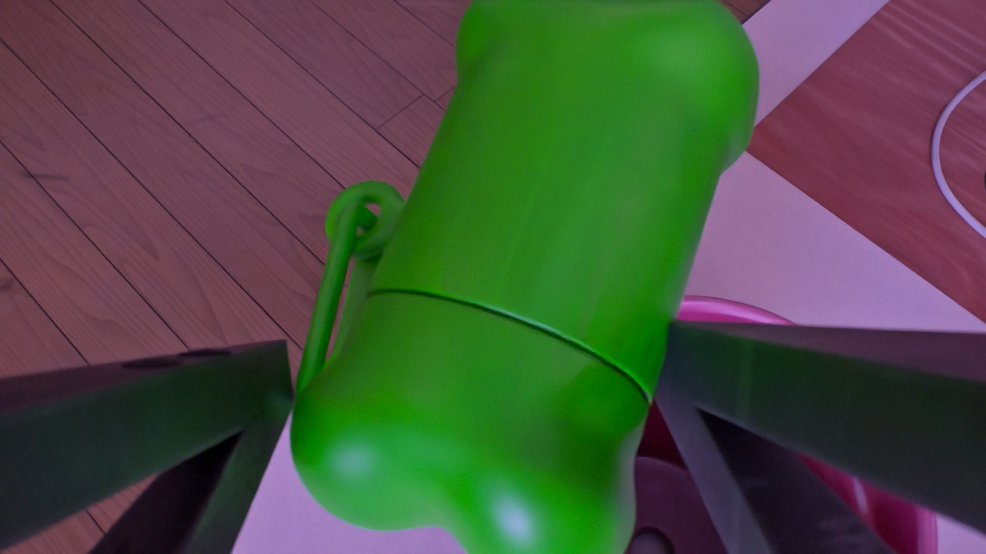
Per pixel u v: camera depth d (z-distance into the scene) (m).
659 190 0.102
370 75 1.476
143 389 0.075
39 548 1.069
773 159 0.490
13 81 1.437
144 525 0.087
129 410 0.073
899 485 0.057
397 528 0.107
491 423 0.089
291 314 1.244
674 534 0.372
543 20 0.108
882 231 0.469
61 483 0.063
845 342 0.071
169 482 0.092
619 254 0.098
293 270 1.280
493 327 0.092
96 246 1.288
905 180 0.487
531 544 0.088
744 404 0.083
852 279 0.453
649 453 0.386
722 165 0.116
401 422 0.092
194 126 1.406
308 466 0.099
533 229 0.096
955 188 0.485
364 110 1.437
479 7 0.116
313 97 1.447
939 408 0.052
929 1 0.561
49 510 0.061
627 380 0.098
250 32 1.514
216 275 1.270
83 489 0.066
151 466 0.077
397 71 1.484
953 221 0.474
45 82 1.439
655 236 0.101
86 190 1.335
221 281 1.266
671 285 0.104
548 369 0.092
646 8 0.105
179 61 1.474
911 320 0.443
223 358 0.093
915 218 0.474
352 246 0.122
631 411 0.099
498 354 0.091
